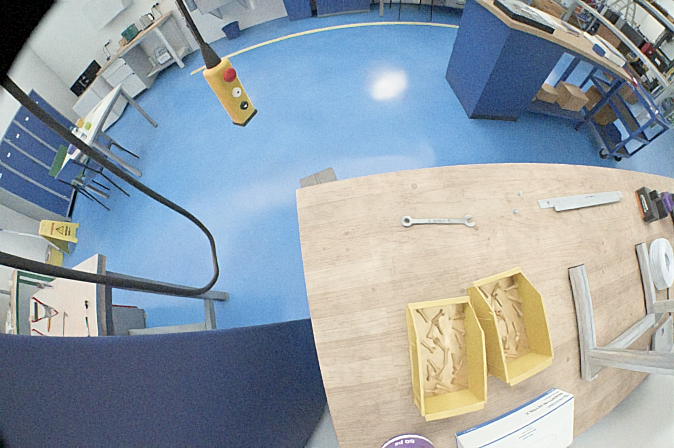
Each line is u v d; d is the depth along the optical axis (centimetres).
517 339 37.1
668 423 15.6
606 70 75.0
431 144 148.0
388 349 38.4
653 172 156.1
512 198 43.6
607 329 37.8
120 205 144.9
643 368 19.2
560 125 157.5
